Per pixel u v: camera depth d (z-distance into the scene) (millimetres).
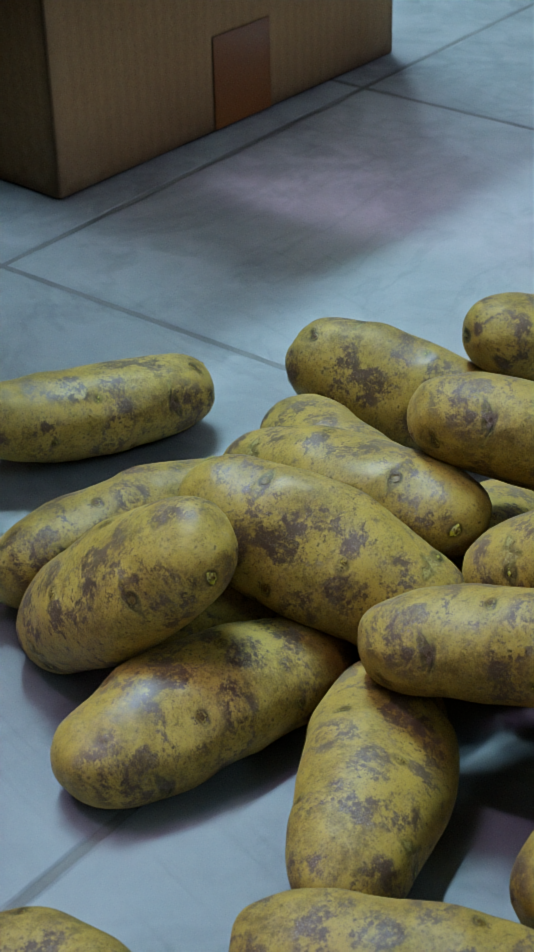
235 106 973
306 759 489
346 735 486
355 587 519
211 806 512
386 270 816
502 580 516
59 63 858
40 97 866
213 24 937
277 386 724
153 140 931
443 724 502
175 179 914
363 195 891
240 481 532
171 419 666
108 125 900
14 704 553
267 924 433
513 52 1073
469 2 1160
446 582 523
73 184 895
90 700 512
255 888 484
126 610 508
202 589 501
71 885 486
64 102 870
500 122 974
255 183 907
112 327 772
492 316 640
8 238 855
